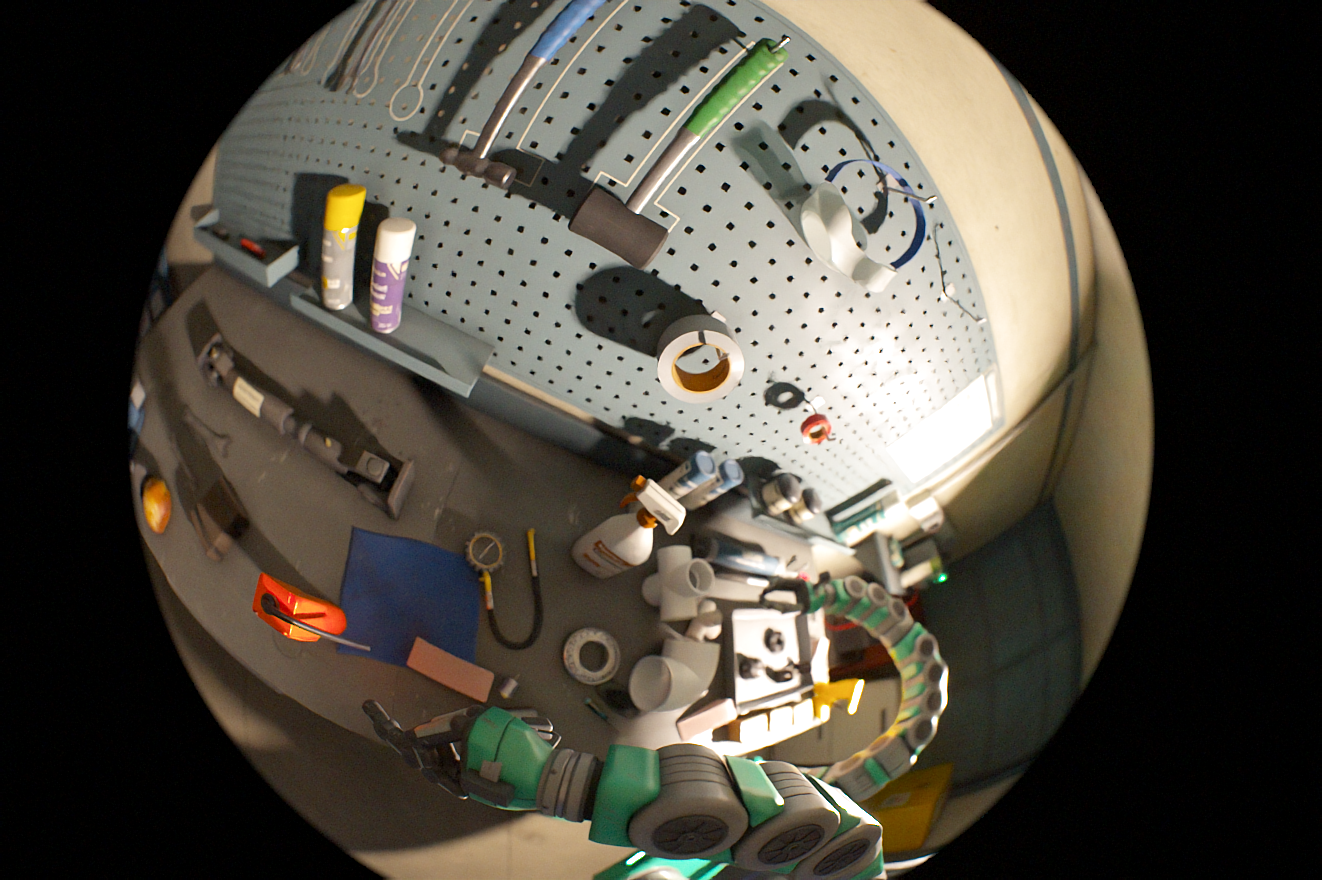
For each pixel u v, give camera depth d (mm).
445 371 430
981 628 1185
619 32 158
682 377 475
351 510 388
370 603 334
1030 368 405
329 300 324
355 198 233
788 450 670
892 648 504
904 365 469
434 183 295
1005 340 385
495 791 89
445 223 369
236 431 256
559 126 259
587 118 253
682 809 88
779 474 738
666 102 235
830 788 109
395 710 256
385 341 385
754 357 502
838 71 153
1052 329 296
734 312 446
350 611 304
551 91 219
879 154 227
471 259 393
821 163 263
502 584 492
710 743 479
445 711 305
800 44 138
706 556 738
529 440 688
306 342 435
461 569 464
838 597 594
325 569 309
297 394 387
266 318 362
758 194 313
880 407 553
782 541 1012
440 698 315
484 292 435
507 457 635
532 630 474
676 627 628
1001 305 334
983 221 239
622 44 173
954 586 1622
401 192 293
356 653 272
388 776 411
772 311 437
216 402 222
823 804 78
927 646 431
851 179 268
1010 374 442
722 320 457
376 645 303
